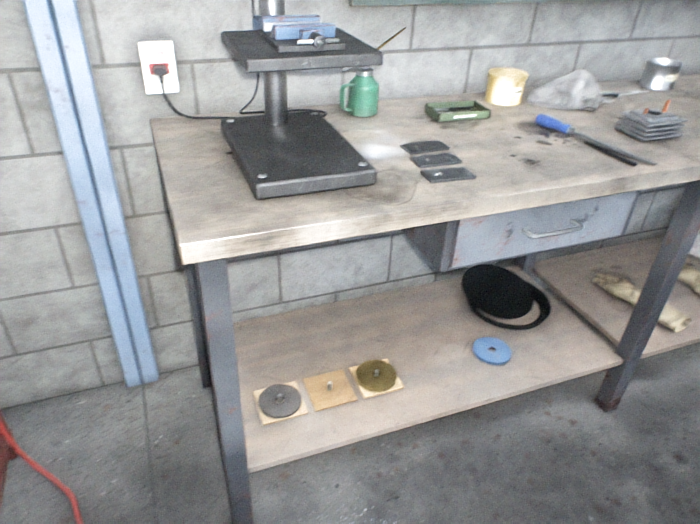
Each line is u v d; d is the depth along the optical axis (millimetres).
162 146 1188
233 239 886
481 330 1729
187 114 1394
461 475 1538
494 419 1710
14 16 1157
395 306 1815
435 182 1082
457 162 1165
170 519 1398
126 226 1498
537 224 1172
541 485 1520
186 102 1378
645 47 1809
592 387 1841
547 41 1661
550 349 1666
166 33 1277
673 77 1703
